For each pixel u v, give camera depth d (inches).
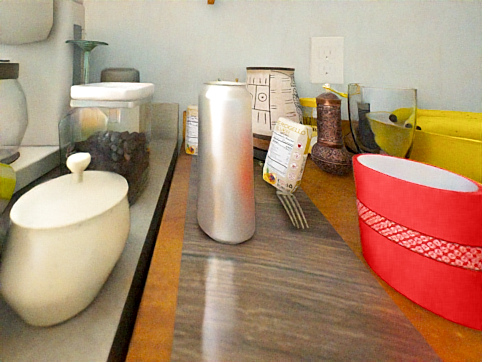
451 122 17.89
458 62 24.83
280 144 15.92
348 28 25.53
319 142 20.04
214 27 26.56
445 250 9.50
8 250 8.28
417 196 9.71
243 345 7.98
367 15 25.43
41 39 18.26
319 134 20.09
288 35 25.94
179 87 26.72
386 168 12.42
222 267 10.33
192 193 15.35
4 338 8.39
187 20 26.81
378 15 25.36
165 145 23.96
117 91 13.58
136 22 27.26
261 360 7.70
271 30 26.08
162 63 26.93
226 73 26.35
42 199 8.91
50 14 17.97
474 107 24.68
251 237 11.98
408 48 25.12
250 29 26.25
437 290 9.59
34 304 7.90
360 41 25.42
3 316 8.98
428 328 9.24
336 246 11.99
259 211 13.93
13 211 8.84
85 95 13.95
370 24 25.39
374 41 25.33
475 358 8.68
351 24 25.51
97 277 8.43
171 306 8.95
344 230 13.21
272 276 10.13
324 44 25.45
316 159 19.81
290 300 9.33
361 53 25.39
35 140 19.53
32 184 17.01
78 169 9.53
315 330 8.55
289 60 25.87
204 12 26.68
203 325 8.39
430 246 9.62
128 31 27.31
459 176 10.95
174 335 8.12
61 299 8.00
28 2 16.04
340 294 9.78
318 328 8.61
